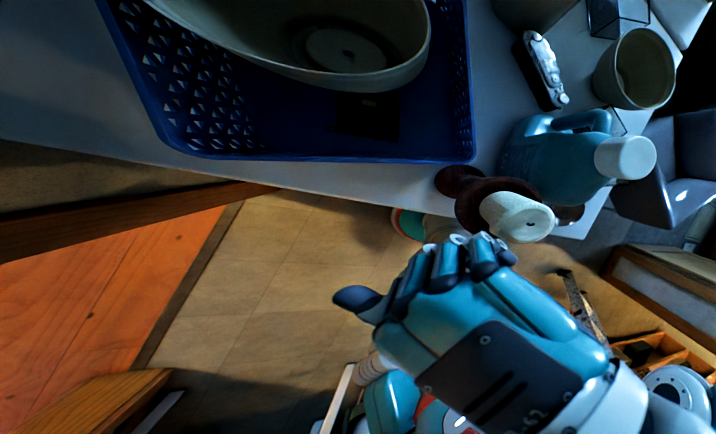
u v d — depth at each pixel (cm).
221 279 86.9
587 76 44.6
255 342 96.8
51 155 29.9
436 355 6.5
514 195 17.0
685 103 215.3
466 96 26.2
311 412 115.3
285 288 97.4
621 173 20.2
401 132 30.6
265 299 95.0
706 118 129.9
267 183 25.8
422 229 107.4
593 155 22.2
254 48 19.8
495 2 31.1
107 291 74.2
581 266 197.3
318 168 27.7
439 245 9.3
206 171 23.3
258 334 96.7
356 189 30.2
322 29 23.4
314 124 26.1
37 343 70.0
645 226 234.6
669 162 145.4
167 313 81.8
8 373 68.7
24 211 30.1
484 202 17.6
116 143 20.3
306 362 108.5
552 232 50.4
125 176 39.2
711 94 190.3
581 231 55.3
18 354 68.8
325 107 26.2
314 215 96.2
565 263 185.6
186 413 91.4
